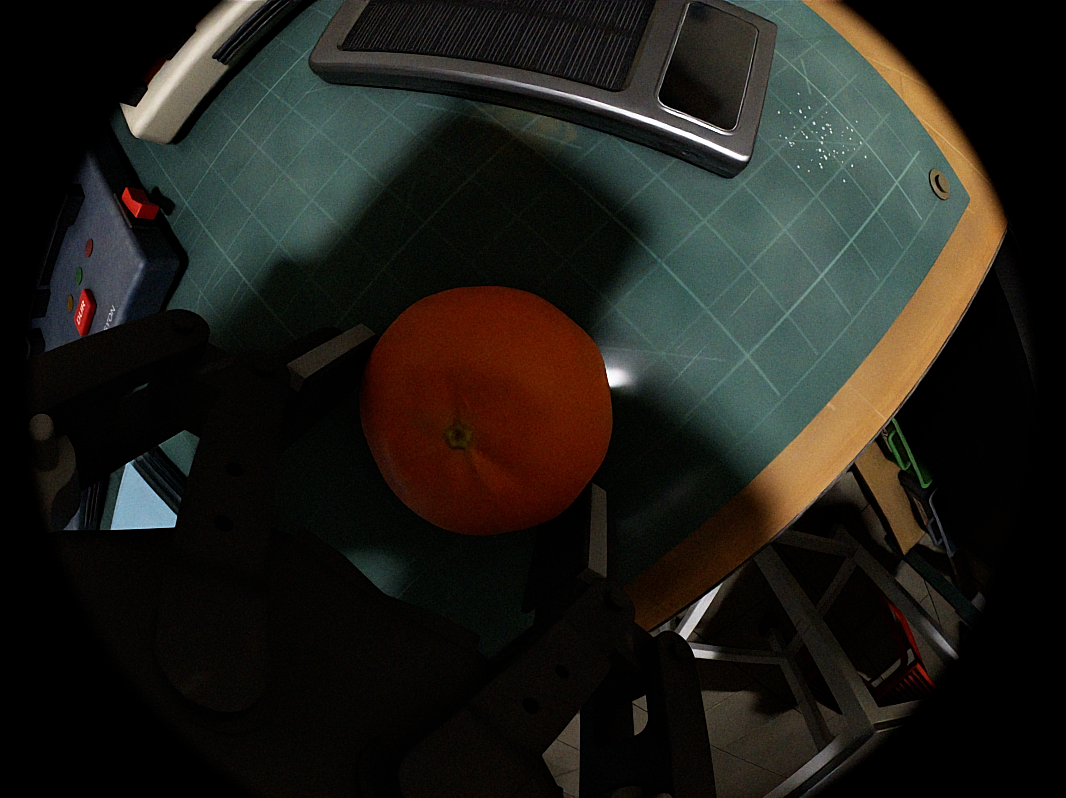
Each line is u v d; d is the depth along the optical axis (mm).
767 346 132
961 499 766
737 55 98
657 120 106
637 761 58
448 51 108
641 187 127
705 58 100
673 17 97
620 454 143
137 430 62
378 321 141
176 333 64
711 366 135
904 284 121
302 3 118
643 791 51
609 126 116
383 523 155
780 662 875
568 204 130
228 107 130
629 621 81
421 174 131
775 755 1211
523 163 128
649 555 149
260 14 101
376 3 104
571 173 128
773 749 1201
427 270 137
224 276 144
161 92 98
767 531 146
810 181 119
